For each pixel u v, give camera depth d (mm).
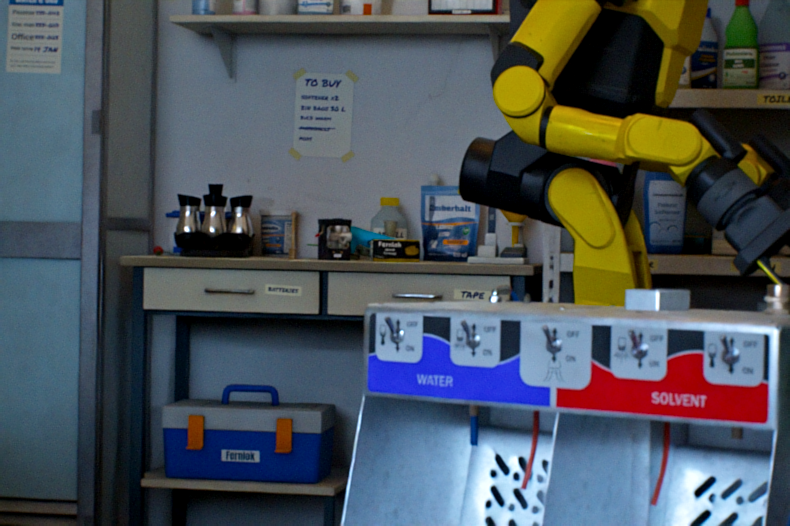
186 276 4265
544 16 2798
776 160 3247
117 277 4446
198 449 4283
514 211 3101
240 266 4229
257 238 4679
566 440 1736
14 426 4342
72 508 4319
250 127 4680
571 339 1706
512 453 1976
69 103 4313
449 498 1978
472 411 1870
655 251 4223
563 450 1732
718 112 4449
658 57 2954
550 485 1715
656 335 1653
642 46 2936
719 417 1615
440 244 4491
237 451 4303
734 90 4066
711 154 2690
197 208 4341
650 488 1829
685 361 1635
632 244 3123
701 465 1843
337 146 4640
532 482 1952
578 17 2797
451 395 1786
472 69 4581
